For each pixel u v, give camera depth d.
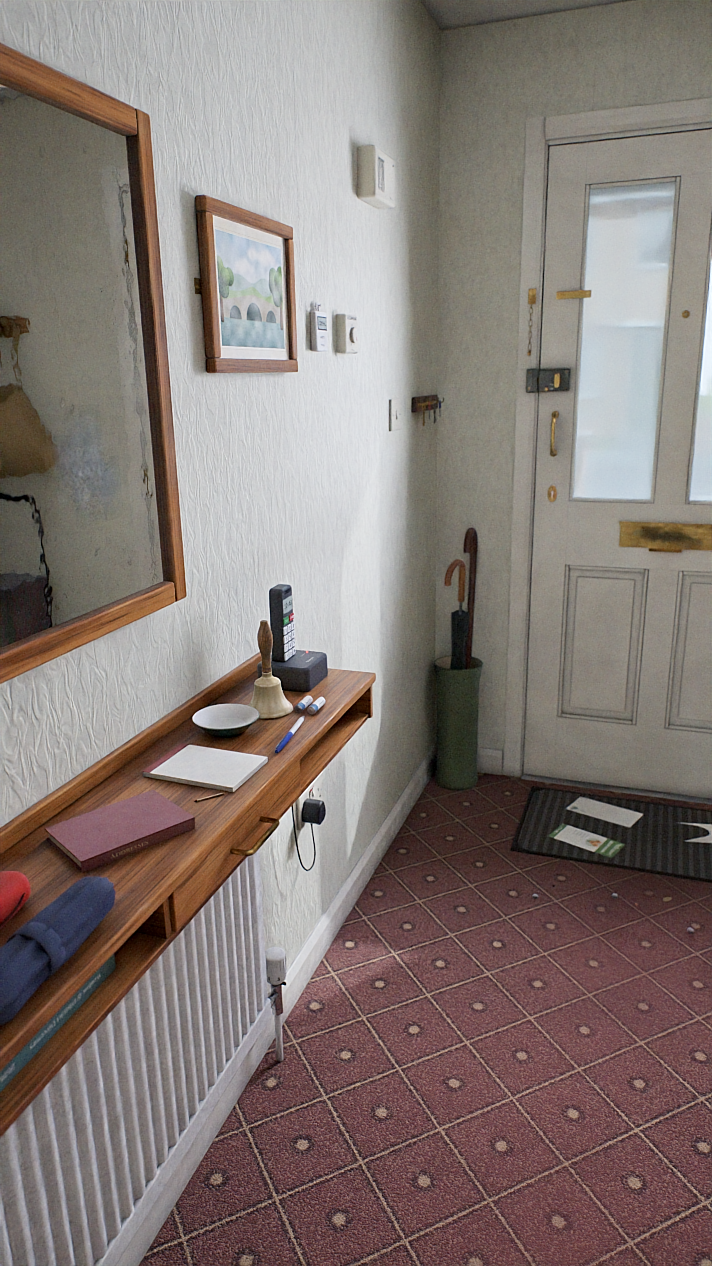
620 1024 1.936
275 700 1.453
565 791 3.002
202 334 1.413
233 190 1.471
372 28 2.026
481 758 3.154
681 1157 1.606
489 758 3.143
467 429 2.853
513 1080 1.789
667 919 2.301
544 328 2.687
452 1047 1.880
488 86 2.552
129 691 1.297
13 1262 1.064
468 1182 1.566
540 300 2.667
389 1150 1.634
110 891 0.902
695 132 2.410
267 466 1.683
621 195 2.531
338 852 2.274
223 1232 1.484
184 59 1.300
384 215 2.212
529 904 2.379
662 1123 1.679
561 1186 1.554
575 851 2.626
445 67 2.577
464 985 2.070
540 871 2.535
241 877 1.594
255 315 1.558
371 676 1.638
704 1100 1.730
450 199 2.674
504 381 2.770
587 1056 1.847
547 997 2.024
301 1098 1.756
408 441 2.579
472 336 2.765
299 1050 1.881
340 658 2.167
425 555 2.873
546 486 2.819
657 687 2.878
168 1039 1.374
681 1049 1.861
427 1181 1.570
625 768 2.994
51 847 1.059
